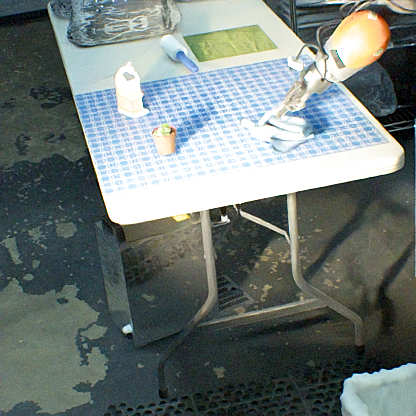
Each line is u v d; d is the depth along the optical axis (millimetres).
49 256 3808
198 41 3479
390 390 2084
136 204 2521
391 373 2080
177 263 3197
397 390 2087
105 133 2900
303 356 3138
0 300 3580
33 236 3950
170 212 2536
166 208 2527
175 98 3068
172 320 3274
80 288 3598
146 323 3230
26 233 3976
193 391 3045
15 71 5541
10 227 4031
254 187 2554
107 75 3293
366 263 3552
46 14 6320
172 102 3044
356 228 3761
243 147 2733
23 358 3271
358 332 3076
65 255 3803
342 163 2600
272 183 2560
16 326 3431
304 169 2592
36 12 6301
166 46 3335
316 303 2997
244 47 3386
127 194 2571
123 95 2974
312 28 4001
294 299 3408
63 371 3192
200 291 3282
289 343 3202
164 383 3005
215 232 3839
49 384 3141
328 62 2638
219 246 3749
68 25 3777
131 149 2792
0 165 4532
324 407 2916
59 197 4209
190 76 3209
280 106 2753
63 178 4356
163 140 2711
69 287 3610
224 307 3385
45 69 5518
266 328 3284
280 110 2748
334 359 3109
